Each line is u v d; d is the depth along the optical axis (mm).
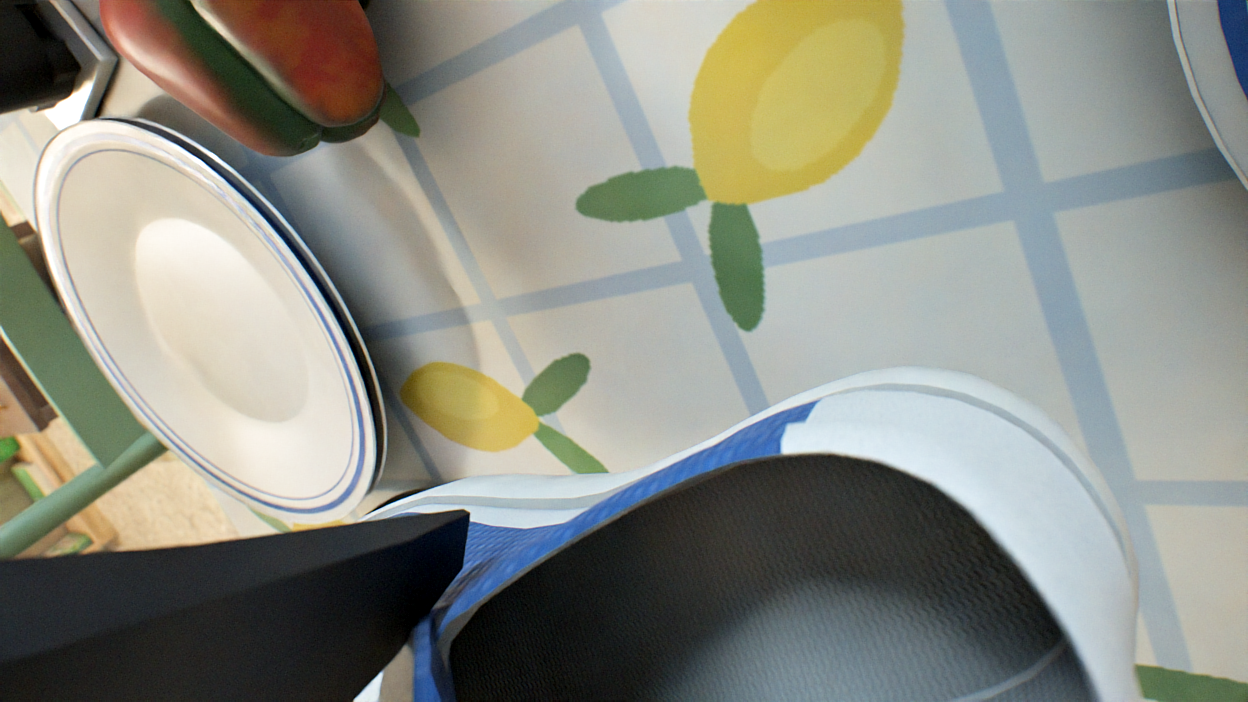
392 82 245
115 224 349
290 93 189
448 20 223
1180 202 152
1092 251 163
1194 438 170
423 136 249
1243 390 161
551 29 207
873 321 197
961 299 183
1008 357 183
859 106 175
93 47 311
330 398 315
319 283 279
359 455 308
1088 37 147
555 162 226
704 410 240
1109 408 177
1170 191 152
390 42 238
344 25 194
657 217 217
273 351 335
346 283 307
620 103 206
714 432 242
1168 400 169
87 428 611
